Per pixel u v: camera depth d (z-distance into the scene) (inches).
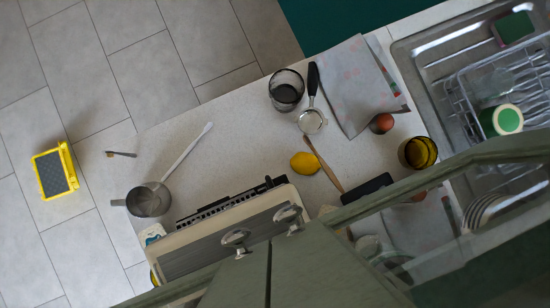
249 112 43.96
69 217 79.23
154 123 79.85
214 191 43.69
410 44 44.13
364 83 43.90
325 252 14.38
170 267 30.28
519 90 40.91
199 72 80.18
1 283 78.77
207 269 22.09
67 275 78.86
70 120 79.85
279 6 80.62
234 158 43.80
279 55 80.30
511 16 43.16
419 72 44.29
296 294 11.04
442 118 44.13
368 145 43.87
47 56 80.27
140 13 80.56
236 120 43.93
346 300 9.02
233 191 43.69
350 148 43.85
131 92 80.04
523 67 44.33
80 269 78.91
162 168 43.76
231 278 16.93
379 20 80.33
